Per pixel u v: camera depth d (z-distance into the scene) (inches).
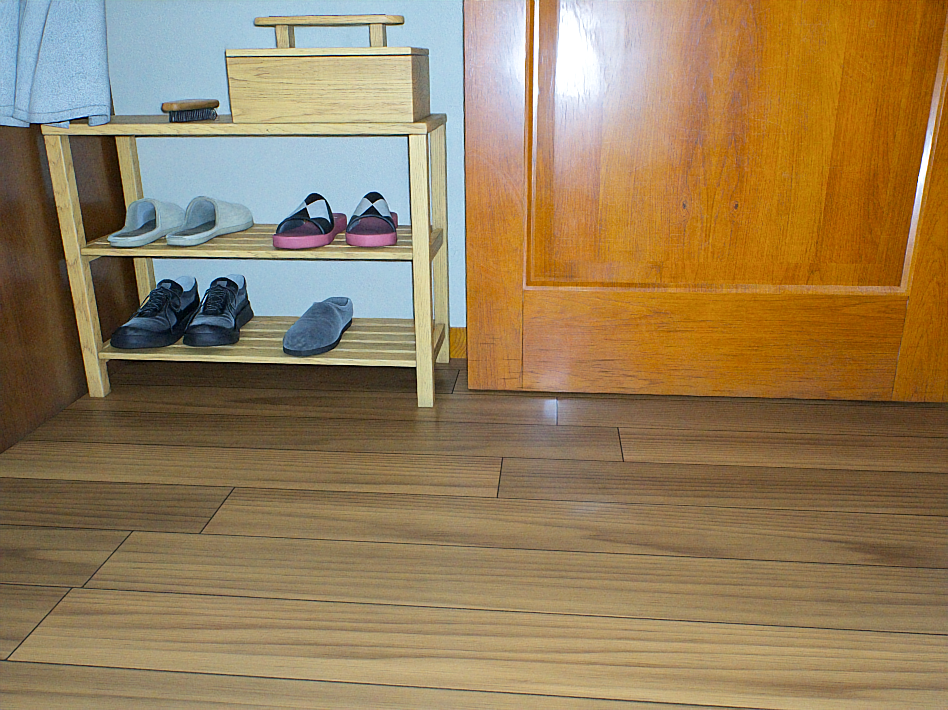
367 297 76.71
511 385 68.55
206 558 46.38
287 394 69.26
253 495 53.10
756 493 52.69
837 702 35.54
